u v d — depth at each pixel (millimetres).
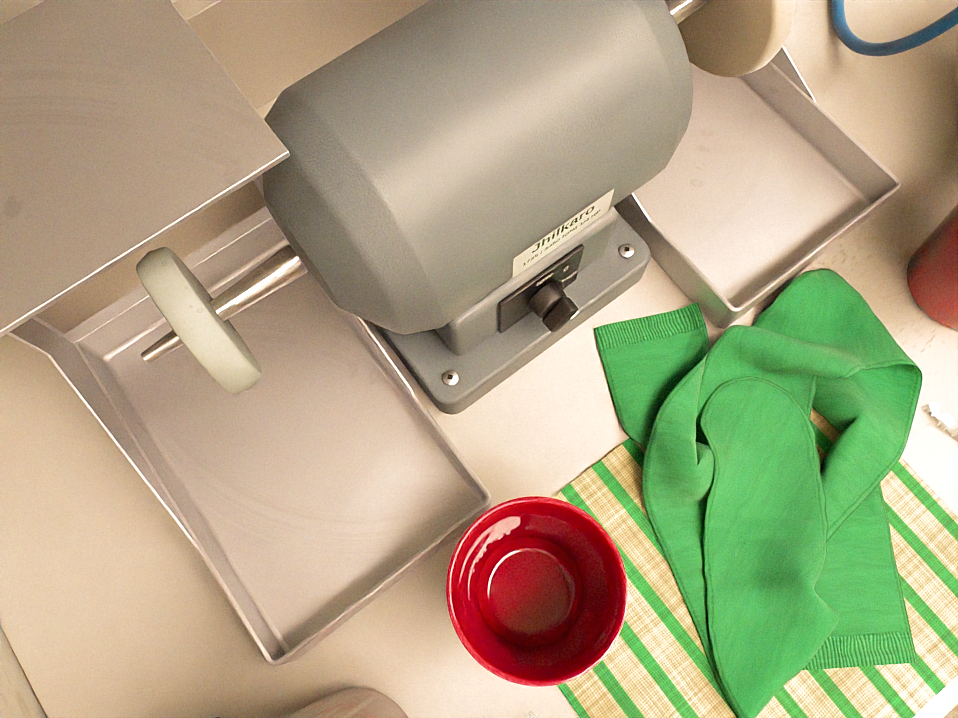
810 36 568
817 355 453
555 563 439
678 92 341
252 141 266
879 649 427
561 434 473
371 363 487
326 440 471
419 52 312
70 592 447
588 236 426
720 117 542
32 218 258
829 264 508
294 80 554
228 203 446
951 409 475
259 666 432
